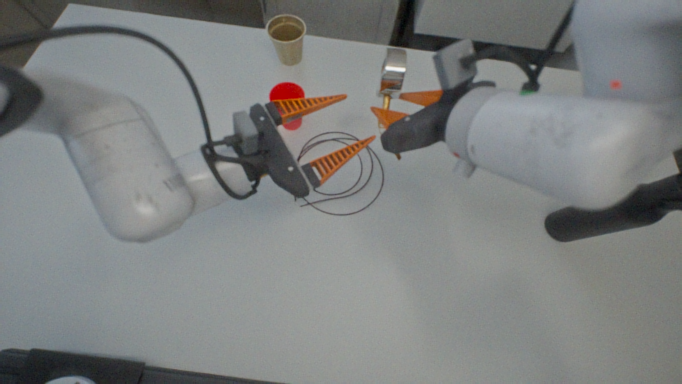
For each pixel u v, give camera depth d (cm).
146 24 73.9
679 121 17.8
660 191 39.1
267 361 47.4
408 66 73.3
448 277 54.0
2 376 41.5
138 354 46.8
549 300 53.4
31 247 52.1
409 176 61.6
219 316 49.5
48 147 59.6
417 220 57.9
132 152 23.9
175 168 27.2
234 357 47.3
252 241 54.6
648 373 49.7
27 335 47.0
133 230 23.1
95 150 22.9
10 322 47.5
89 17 73.8
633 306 53.8
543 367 49.2
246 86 68.2
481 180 62.1
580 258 56.8
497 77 73.5
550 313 52.6
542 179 19.4
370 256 54.7
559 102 19.2
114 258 52.1
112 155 23.1
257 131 30.2
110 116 23.7
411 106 68.6
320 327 49.7
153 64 69.2
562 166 17.7
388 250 55.3
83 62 68.3
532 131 19.5
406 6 139.0
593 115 16.9
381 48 75.2
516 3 90.1
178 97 66.0
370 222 57.3
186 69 25.6
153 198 23.7
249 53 72.1
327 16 107.1
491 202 60.3
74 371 41.7
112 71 67.8
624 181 17.4
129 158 23.6
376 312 51.1
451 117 26.5
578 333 51.6
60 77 19.6
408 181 61.1
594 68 18.4
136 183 23.4
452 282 53.7
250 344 48.2
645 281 55.7
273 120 39.6
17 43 17.2
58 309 48.6
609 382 48.9
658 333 52.3
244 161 32.9
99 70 67.7
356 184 59.9
